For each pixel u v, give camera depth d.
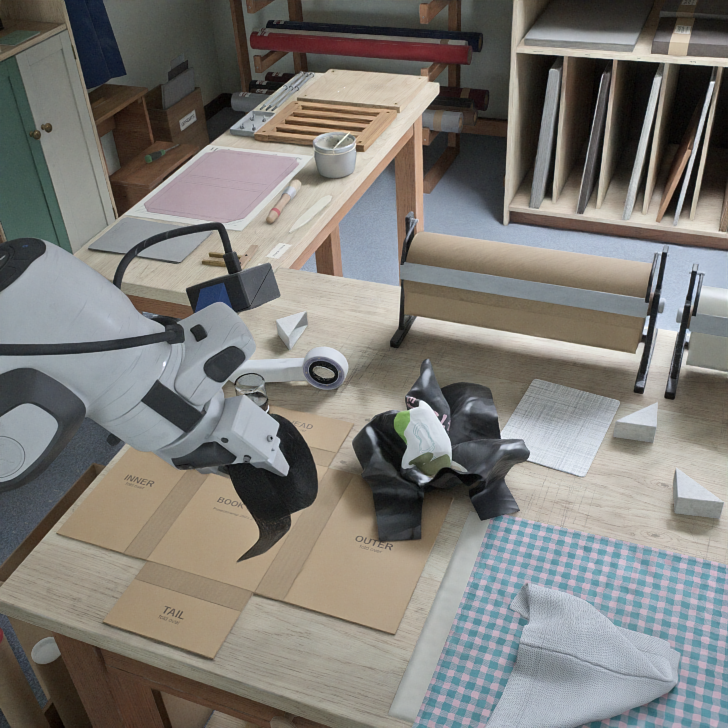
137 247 0.747
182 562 1.156
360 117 2.284
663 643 1.017
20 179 3.064
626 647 1.001
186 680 1.154
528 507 1.202
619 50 3.087
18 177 3.054
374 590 1.103
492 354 1.480
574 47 3.137
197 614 1.089
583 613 1.032
